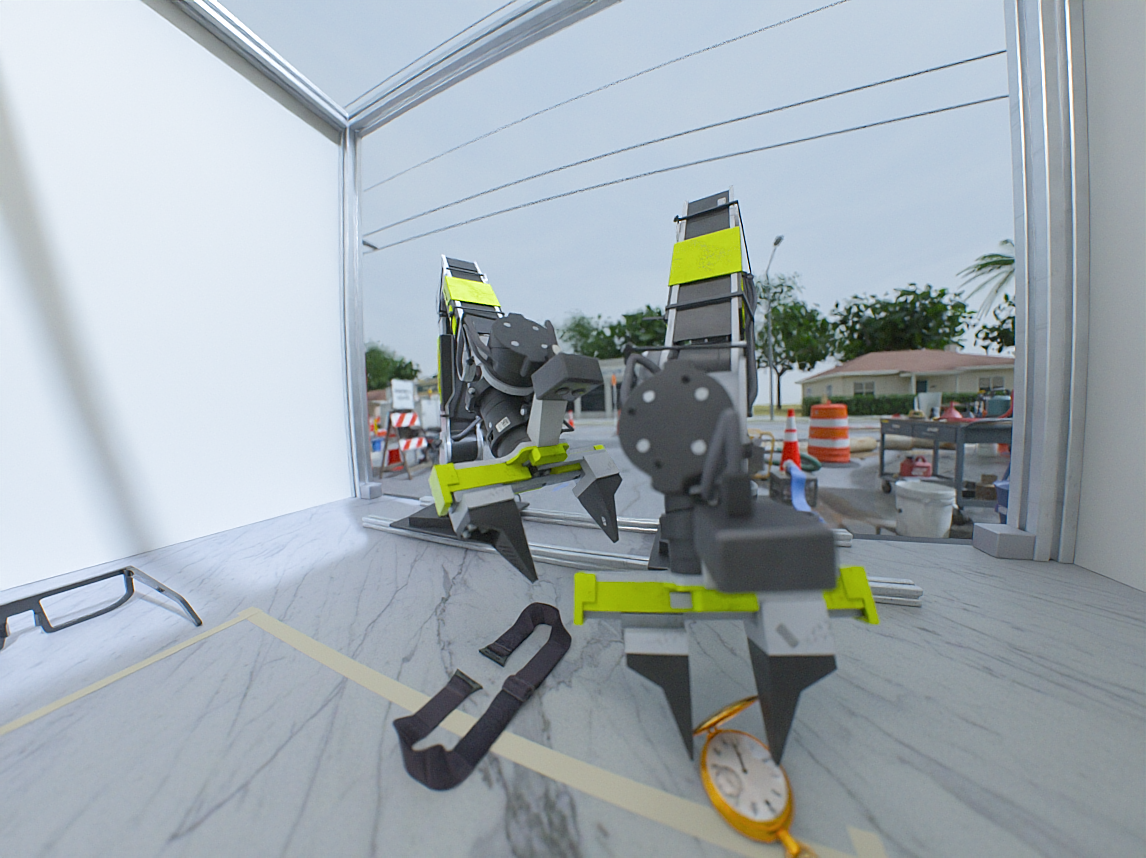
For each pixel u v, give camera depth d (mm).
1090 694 167
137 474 413
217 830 124
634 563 361
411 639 258
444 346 476
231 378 522
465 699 200
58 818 124
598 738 172
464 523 198
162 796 135
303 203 629
